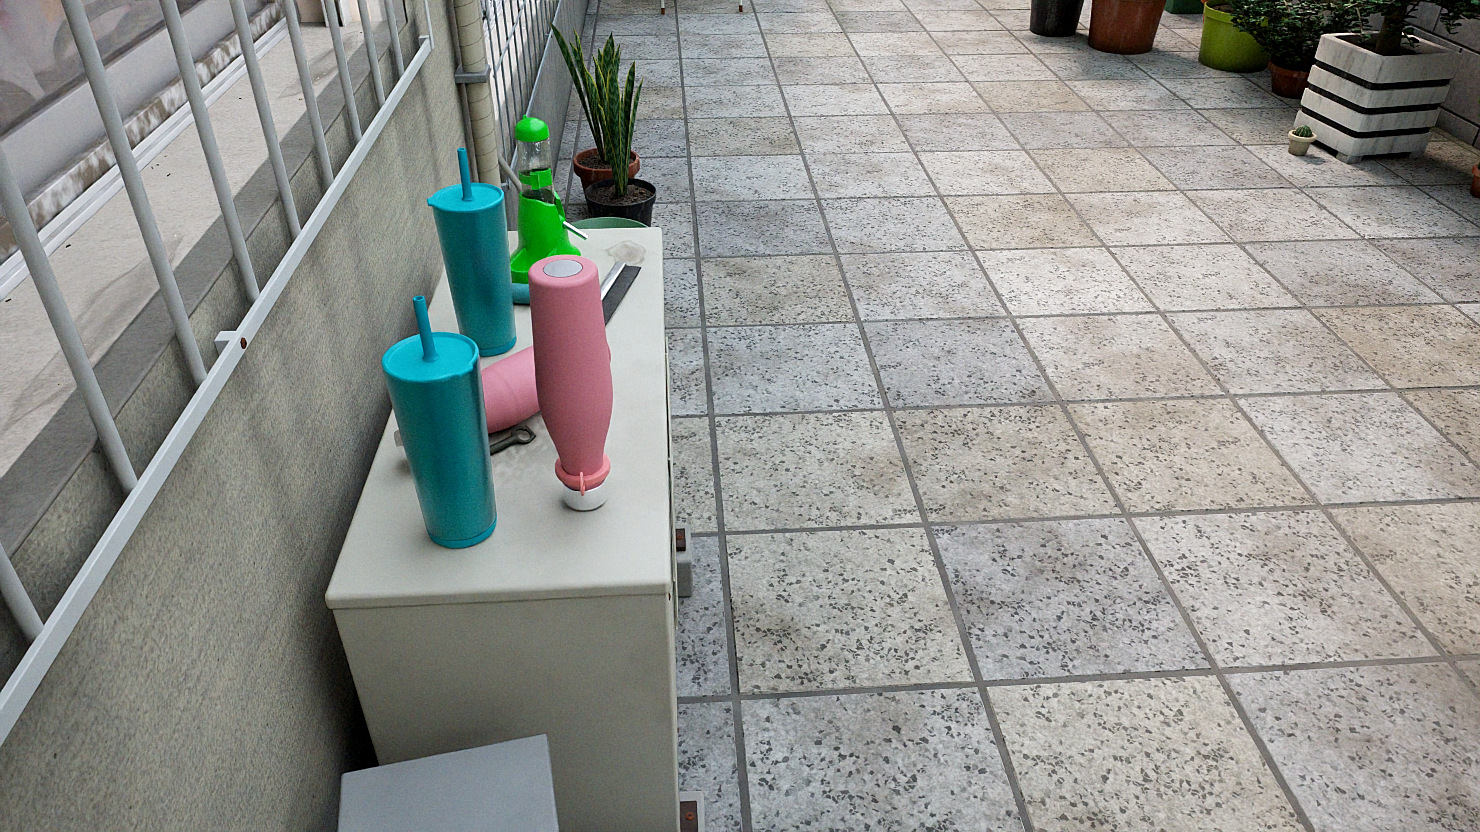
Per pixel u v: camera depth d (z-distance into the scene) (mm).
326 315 1144
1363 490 2125
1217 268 2956
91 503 673
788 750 1592
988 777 1555
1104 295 2816
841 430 2290
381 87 1351
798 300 2783
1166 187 3445
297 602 1026
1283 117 4034
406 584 974
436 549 1014
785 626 1804
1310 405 2383
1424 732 1628
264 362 966
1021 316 2723
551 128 3486
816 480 2144
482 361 1301
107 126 695
